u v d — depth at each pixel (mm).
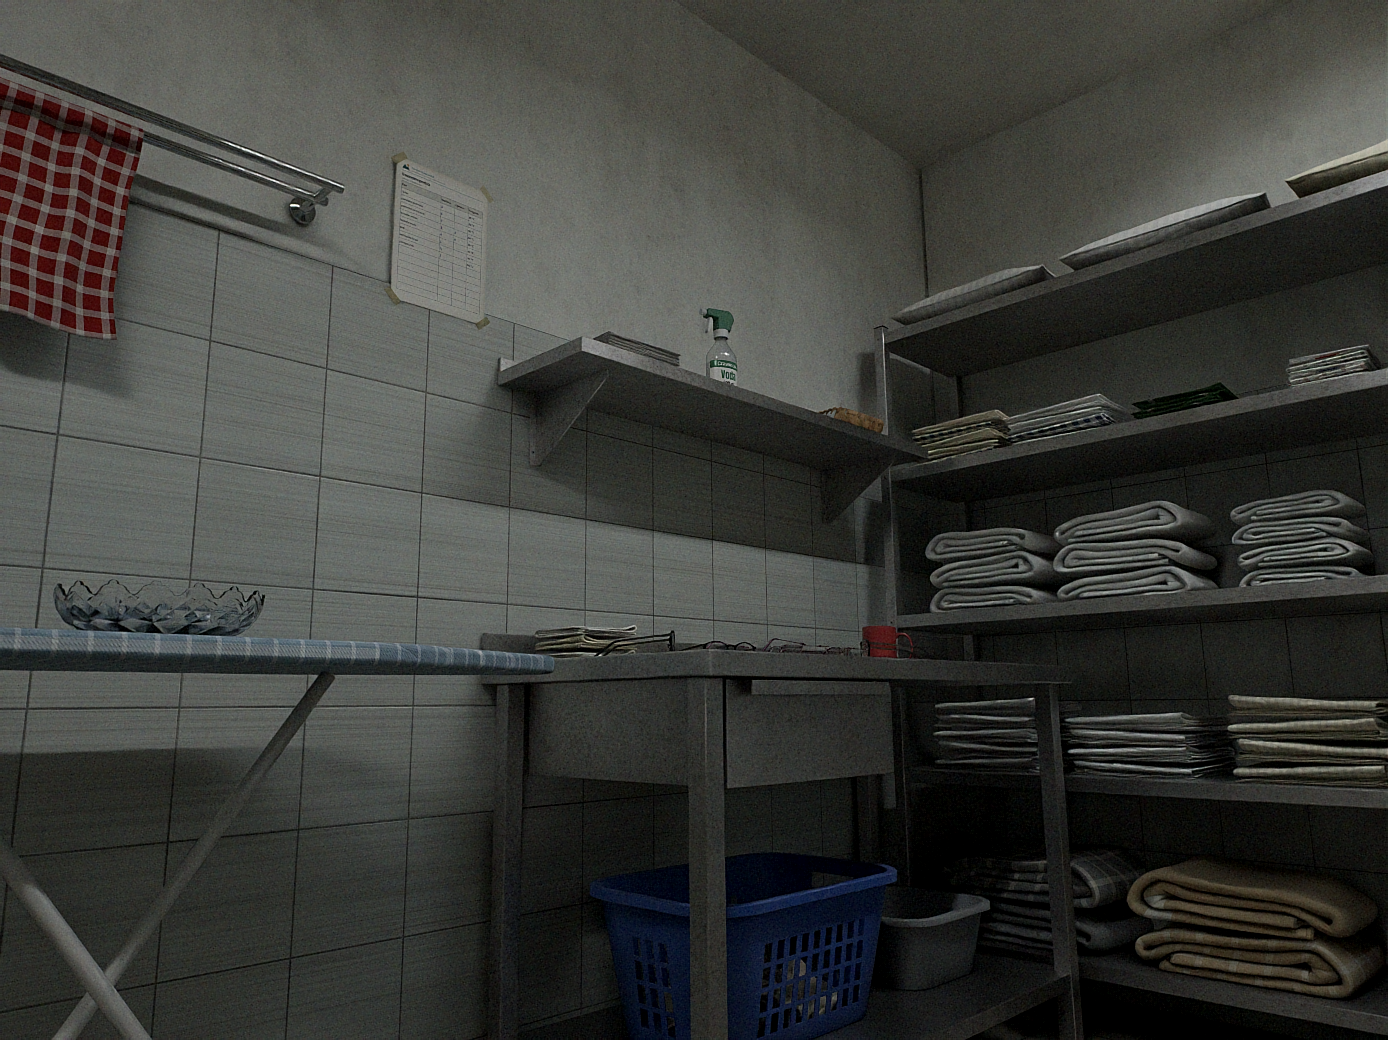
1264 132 2645
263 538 1641
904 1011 1923
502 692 1872
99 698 1440
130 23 1610
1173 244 2327
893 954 2068
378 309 1853
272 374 1691
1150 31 2749
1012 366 3093
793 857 2161
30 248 1393
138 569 1501
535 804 1950
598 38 2387
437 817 1796
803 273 2861
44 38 1516
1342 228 2212
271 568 1644
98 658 1024
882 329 2902
